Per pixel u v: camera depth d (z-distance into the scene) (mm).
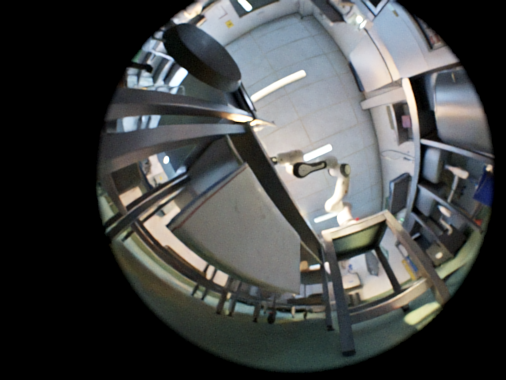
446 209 432
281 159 594
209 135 217
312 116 2009
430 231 558
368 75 754
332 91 1765
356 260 2261
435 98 187
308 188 2691
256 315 368
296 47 1338
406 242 241
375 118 1814
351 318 114
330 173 866
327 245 403
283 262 266
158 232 700
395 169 1830
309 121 2054
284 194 583
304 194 2767
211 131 226
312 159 2386
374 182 2595
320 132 2139
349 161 2377
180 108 135
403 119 987
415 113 497
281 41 1258
